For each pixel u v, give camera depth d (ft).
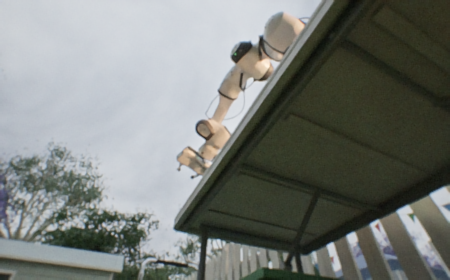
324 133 1.603
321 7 1.071
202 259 2.283
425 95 1.319
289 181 1.914
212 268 6.563
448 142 1.709
